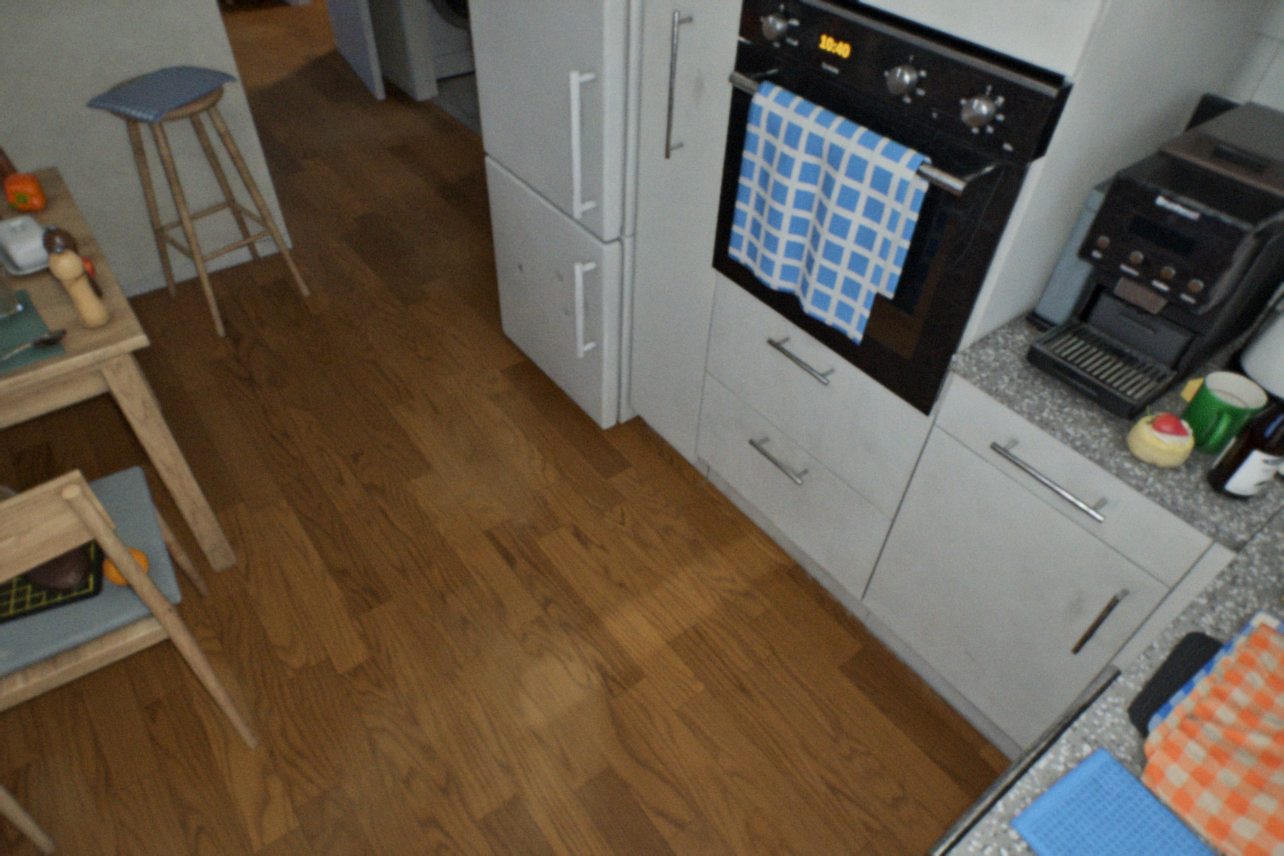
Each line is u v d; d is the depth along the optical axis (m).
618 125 1.778
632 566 2.114
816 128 1.286
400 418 2.484
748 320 1.780
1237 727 0.855
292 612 1.981
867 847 1.635
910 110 1.218
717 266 1.754
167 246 2.875
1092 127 1.159
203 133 2.622
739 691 1.870
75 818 1.624
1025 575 1.441
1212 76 1.330
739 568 2.121
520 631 1.964
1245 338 1.393
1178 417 1.240
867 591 1.837
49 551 1.190
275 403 2.514
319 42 4.734
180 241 2.893
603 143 1.793
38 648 1.388
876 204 1.252
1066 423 1.221
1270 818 0.780
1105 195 1.117
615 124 1.771
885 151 1.207
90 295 1.529
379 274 3.039
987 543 1.482
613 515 2.236
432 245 3.196
